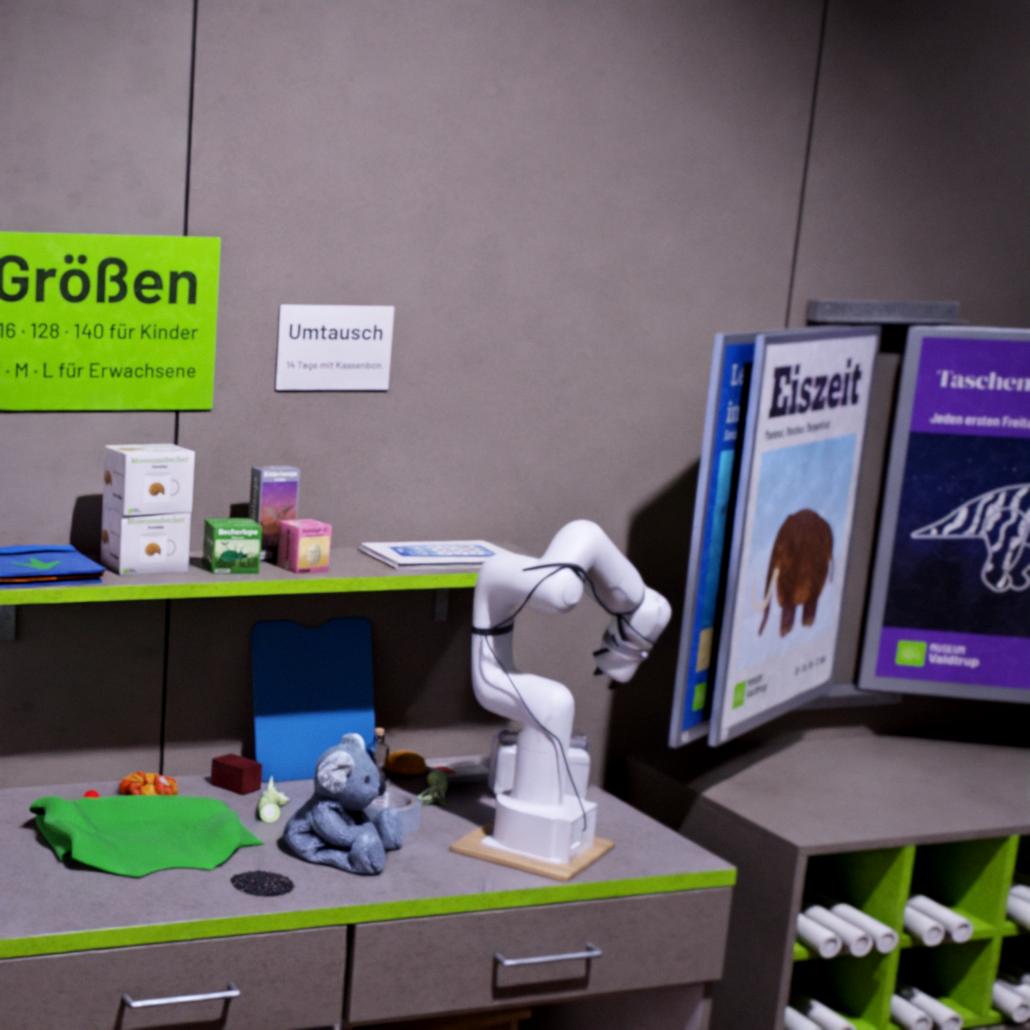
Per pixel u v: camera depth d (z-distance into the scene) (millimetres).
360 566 2859
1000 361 3183
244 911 2454
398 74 2859
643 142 3019
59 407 2810
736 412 2877
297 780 3027
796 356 2913
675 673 3294
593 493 3151
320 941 2486
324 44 2810
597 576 2643
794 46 3064
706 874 2665
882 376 3279
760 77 3058
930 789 3144
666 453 3177
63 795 2913
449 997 2575
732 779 3166
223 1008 2464
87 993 2394
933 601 3299
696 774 3189
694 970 2700
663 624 2750
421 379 2997
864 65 3114
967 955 3068
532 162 2966
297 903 2488
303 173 2849
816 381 2999
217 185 2811
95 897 2487
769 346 2821
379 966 2526
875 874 2976
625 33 2962
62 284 2765
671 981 2691
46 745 2946
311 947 2484
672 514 3211
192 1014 2451
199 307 2842
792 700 3195
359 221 2897
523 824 2664
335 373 2940
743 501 2865
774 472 2933
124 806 2772
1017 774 3248
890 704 3465
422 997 2560
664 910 2656
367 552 2954
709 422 2824
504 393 3051
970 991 3064
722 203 3093
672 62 3001
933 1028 3015
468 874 2618
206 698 3015
